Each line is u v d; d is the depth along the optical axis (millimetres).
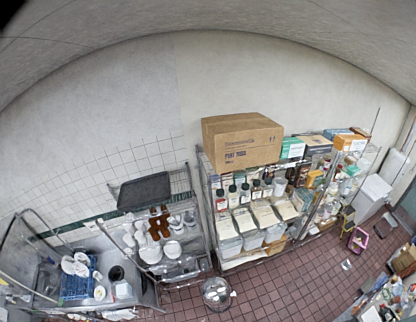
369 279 1929
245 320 1812
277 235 1913
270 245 1972
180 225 1208
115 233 1492
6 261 453
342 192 1998
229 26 628
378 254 2327
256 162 1046
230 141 874
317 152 1218
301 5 274
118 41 514
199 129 1166
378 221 2669
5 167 484
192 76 878
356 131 1552
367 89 1335
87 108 712
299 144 1108
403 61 340
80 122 742
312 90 1207
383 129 2014
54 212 1015
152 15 338
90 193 1111
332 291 1995
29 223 893
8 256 495
